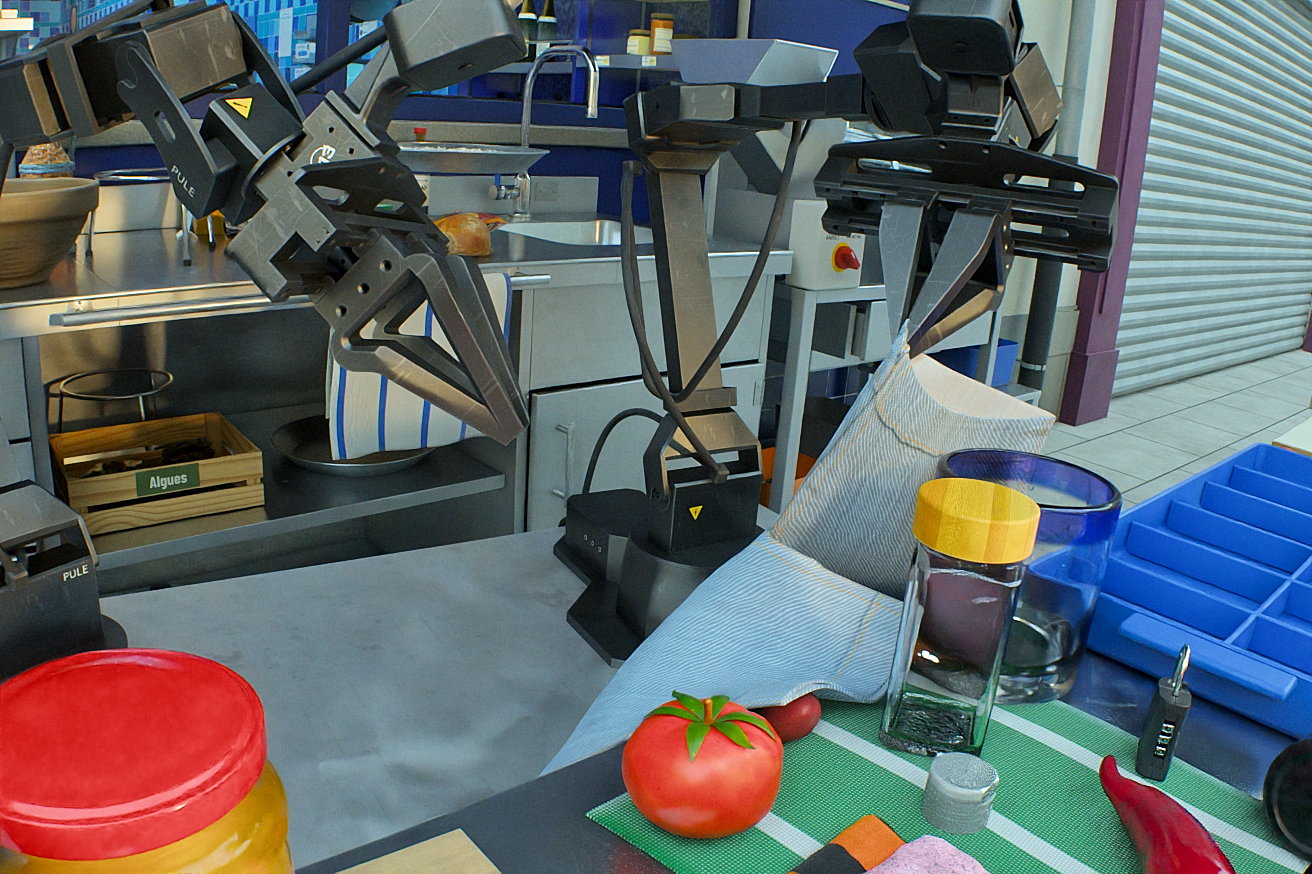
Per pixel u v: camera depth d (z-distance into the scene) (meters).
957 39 0.443
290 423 1.855
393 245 0.368
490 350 0.418
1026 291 3.928
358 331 0.389
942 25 0.436
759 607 0.488
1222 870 0.306
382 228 0.383
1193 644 0.459
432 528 2.025
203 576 2.022
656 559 0.827
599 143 2.388
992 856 0.358
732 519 0.863
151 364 1.850
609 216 2.364
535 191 2.300
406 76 0.377
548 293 1.692
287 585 0.900
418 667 0.791
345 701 0.735
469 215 1.608
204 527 1.464
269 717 0.704
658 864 0.348
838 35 2.825
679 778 0.339
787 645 0.483
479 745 0.700
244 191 0.388
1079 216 0.451
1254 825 0.374
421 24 0.363
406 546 2.129
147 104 0.376
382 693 0.750
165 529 1.444
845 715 0.446
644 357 0.749
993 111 0.476
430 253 0.376
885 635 0.476
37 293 1.165
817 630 0.484
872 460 0.474
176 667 0.213
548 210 2.339
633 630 0.859
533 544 1.033
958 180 0.497
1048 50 3.574
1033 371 3.883
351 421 1.408
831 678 0.467
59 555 0.604
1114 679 0.491
